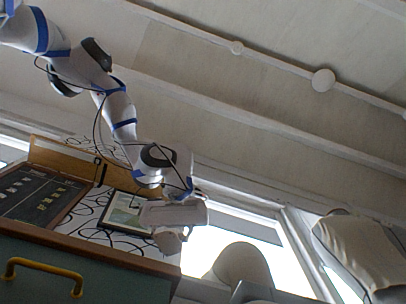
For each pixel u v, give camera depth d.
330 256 0.855
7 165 1.211
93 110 2.214
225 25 2.377
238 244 0.815
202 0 2.253
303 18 2.216
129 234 1.049
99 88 0.811
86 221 1.038
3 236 0.410
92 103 2.222
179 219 0.699
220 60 2.484
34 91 2.161
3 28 0.595
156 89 2.261
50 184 1.162
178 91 2.197
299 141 2.441
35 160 1.284
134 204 1.232
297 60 2.503
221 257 0.866
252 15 2.271
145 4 2.365
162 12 2.391
